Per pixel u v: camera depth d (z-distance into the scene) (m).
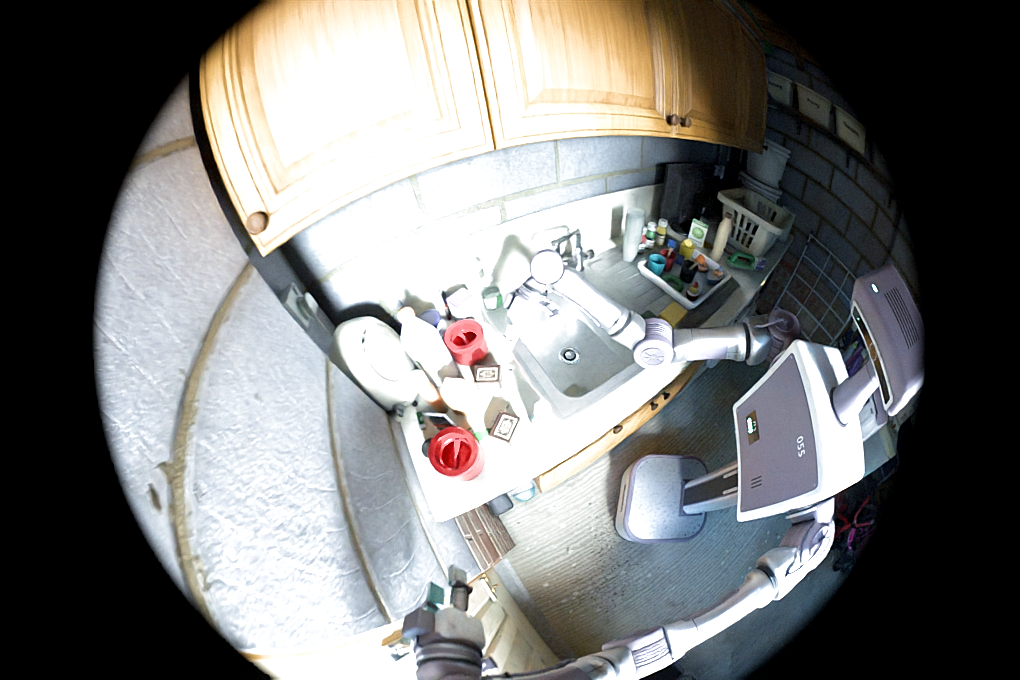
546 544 1.039
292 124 0.168
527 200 0.764
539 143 0.639
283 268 0.478
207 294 0.132
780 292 1.339
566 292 0.531
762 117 0.478
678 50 0.242
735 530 0.789
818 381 0.201
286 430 0.206
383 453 0.435
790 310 1.284
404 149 0.277
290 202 0.237
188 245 0.099
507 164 0.651
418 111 0.250
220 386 0.128
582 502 1.160
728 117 0.439
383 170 0.283
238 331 0.178
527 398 0.632
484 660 0.119
